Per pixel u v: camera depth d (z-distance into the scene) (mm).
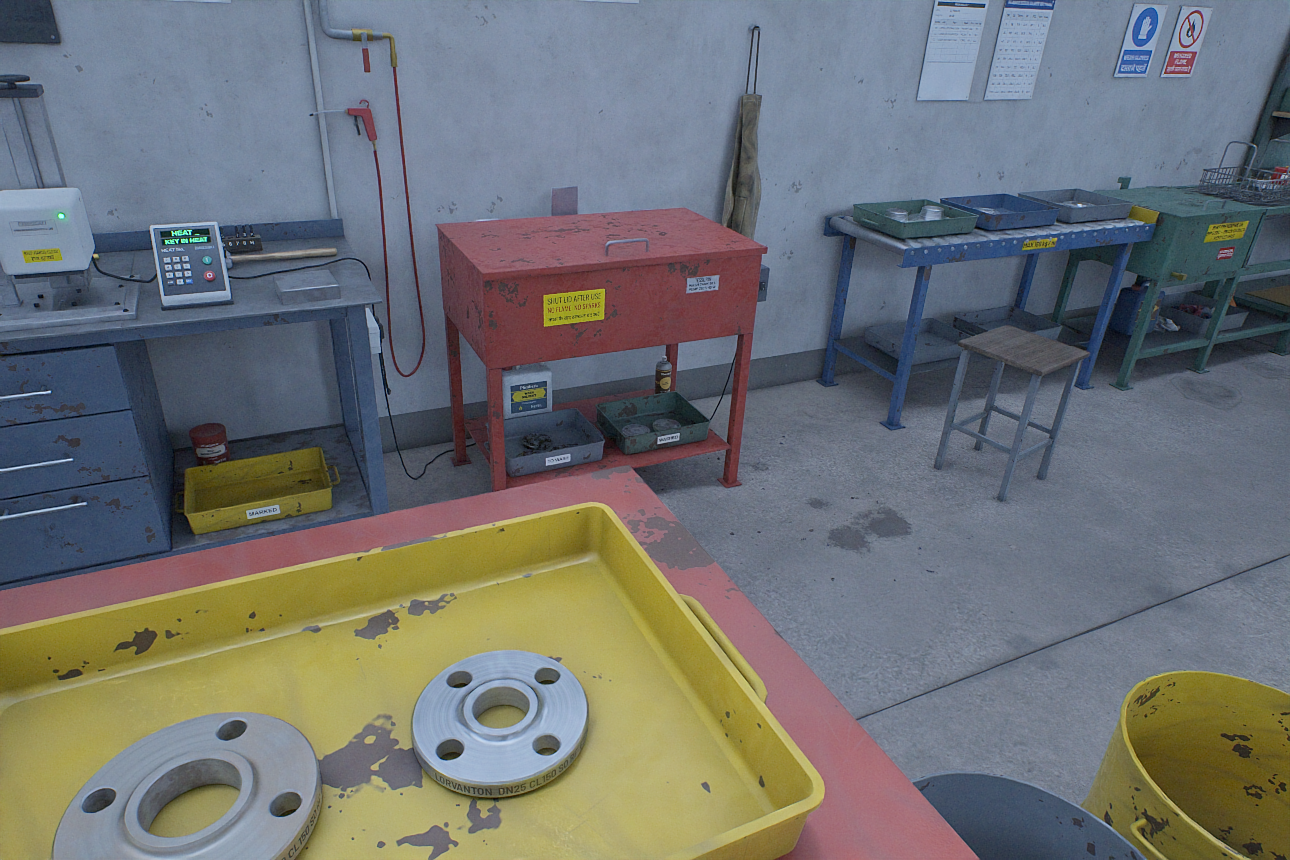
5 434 2063
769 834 428
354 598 604
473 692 522
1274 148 4796
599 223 2945
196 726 489
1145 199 4084
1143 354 4144
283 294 2197
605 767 497
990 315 4263
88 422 2133
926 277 3372
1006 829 1339
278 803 453
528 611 618
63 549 2245
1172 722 1584
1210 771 1613
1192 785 1640
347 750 500
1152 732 1592
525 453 2956
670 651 578
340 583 595
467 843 449
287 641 579
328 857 438
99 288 2180
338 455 2895
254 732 487
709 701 534
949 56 3614
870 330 3888
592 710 536
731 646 571
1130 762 1359
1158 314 4525
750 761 495
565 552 670
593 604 628
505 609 619
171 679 543
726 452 3153
